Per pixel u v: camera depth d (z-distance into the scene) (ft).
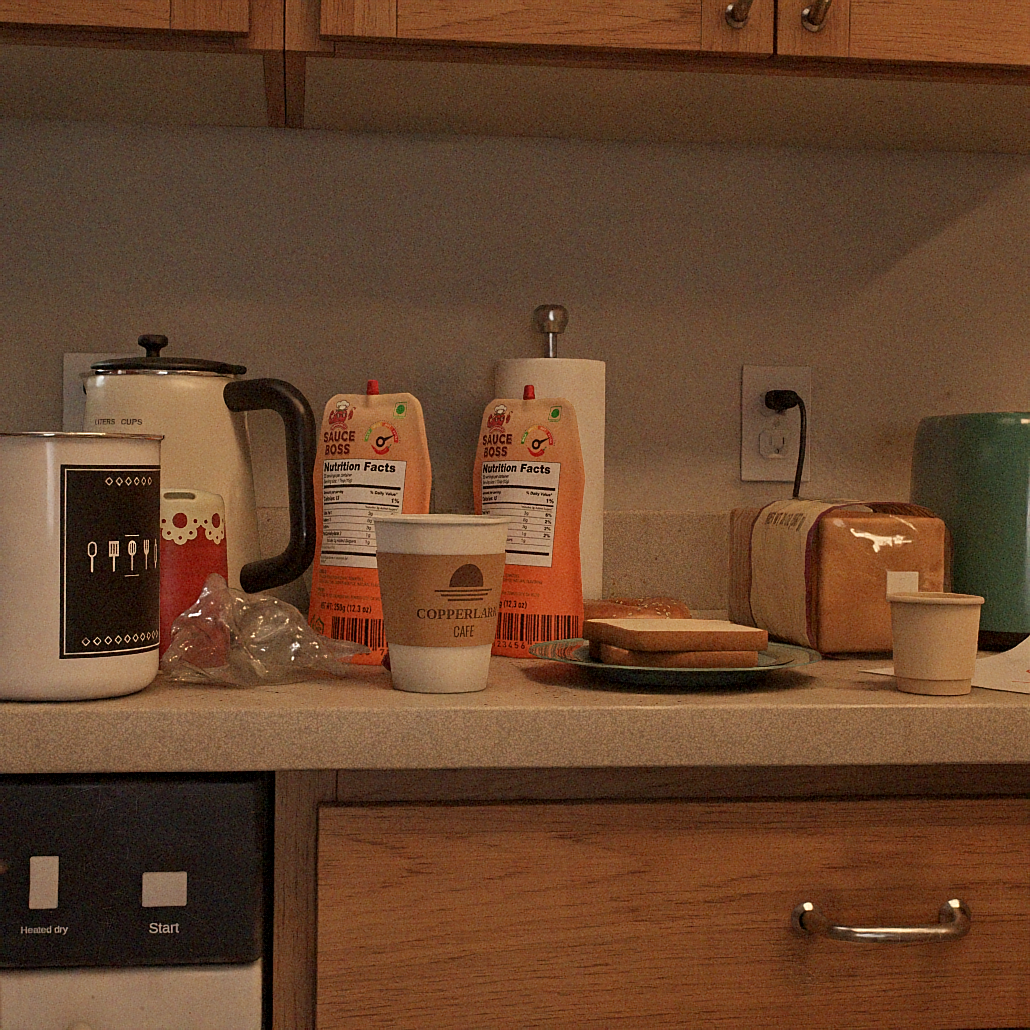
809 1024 3.552
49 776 3.377
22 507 3.310
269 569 4.323
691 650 3.686
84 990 3.390
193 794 3.392
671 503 5.537
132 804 3.378
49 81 4.721
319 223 5.376
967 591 4.544
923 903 3.574
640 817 3.496
